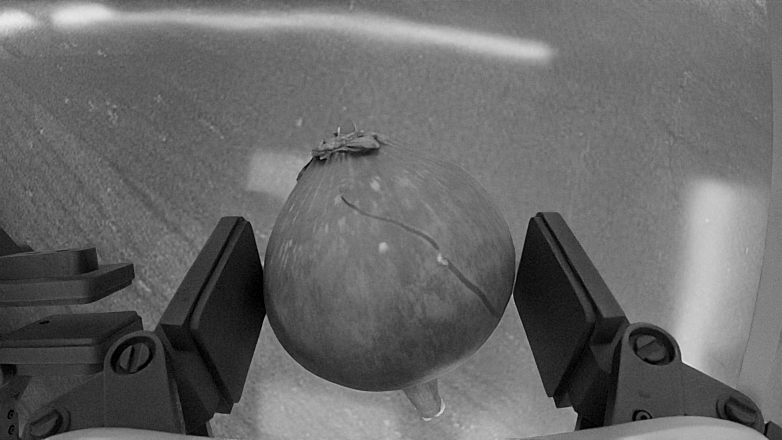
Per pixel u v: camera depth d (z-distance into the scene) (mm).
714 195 221
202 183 235
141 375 56
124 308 238
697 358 222
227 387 76
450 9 229
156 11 237
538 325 91
